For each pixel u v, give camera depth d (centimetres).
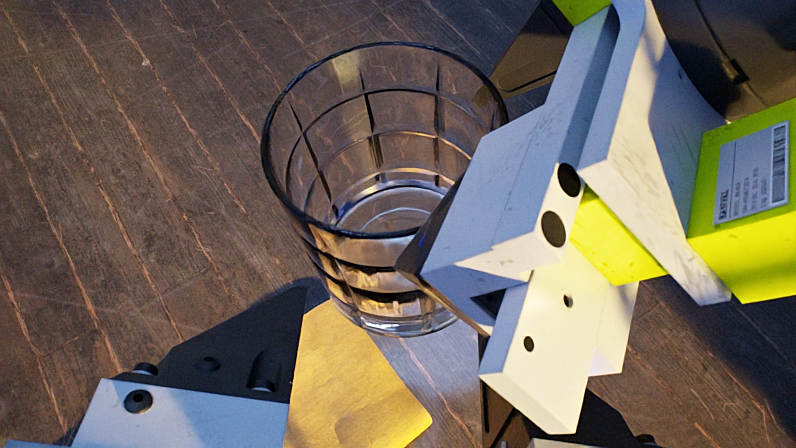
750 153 11.7
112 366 42.8
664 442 40.7
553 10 21.3
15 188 49.9
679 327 44.7
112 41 58.1
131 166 51.1
